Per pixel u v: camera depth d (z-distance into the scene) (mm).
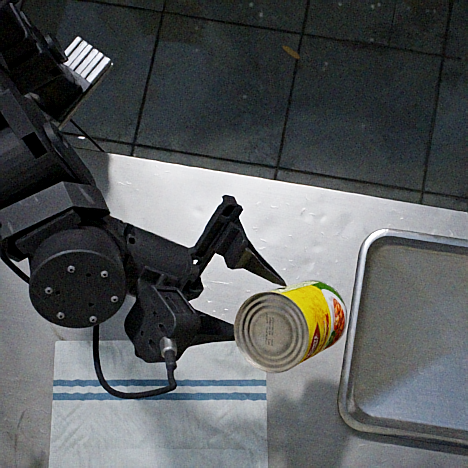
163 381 774
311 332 526
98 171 815
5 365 779
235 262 489
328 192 810
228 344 780
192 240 801
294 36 1656
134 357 778
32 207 408
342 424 766
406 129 1617
